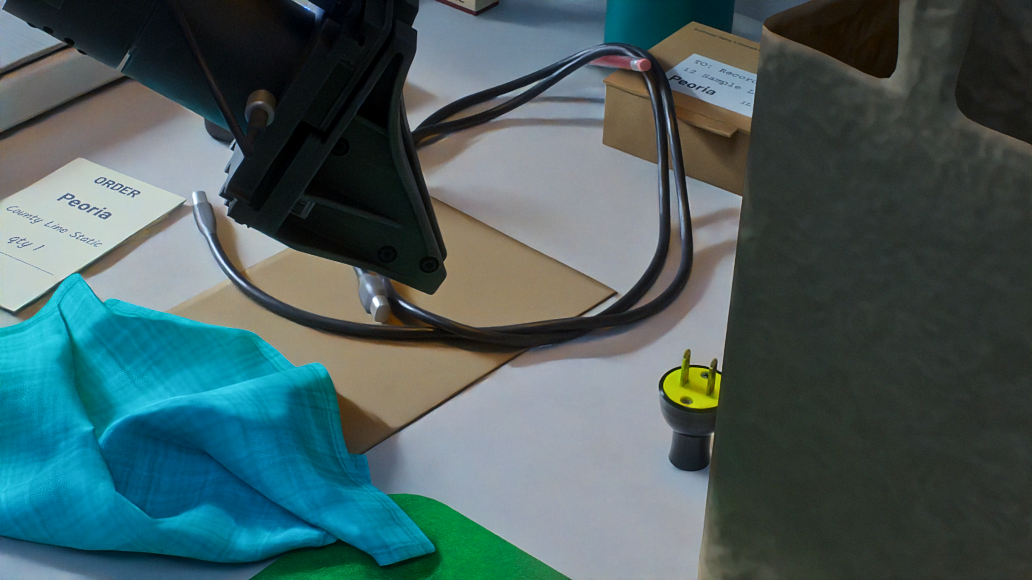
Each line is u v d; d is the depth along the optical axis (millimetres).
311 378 817
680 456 806
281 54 684
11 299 896
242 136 648
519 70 1123
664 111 992
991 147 548
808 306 631
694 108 1000
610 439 825
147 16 669
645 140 1029
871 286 606
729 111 999
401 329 880
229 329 867
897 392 616
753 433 675
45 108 1049
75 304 866
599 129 1064
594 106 1088
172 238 953
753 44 1068
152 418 773
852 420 637
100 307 854
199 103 691
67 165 1005
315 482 760
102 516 734
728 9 1118
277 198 704
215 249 932
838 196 602
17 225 952
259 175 693
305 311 890
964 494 612
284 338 881
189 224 965
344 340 881
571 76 1119
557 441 823
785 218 621
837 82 584
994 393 585
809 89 592
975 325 579
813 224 615
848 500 655
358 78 682
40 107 1045
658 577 751
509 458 812
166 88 689
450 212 982
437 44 1149
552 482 799
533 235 966
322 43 669
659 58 1049
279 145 687
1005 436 590
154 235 955
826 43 634
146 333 850
